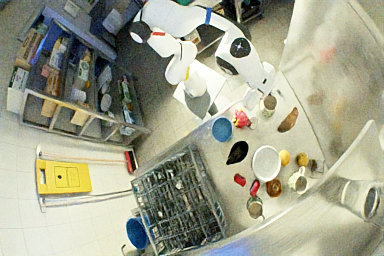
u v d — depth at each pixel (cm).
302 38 41.9
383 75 9.5
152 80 225.7
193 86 98.3
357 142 17.8
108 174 151.4
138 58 250.3
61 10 135.3
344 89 29.4
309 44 39.5
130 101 208.8
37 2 78.0
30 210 48.6
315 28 31.5
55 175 82.0
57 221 69.1
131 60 258.0
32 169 63.7
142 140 214.5
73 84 123.0
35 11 76.4
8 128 45.8
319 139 59.2
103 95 178.2
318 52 36.4
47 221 60.0
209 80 109.2
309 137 63.9
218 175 81.4
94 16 222.9
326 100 43.1
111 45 268.5
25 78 52.9
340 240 15.3
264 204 68.8
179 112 197.2
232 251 26.2
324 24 26.2
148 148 208.0
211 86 107.8
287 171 66.7
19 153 54.0
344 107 32.2
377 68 11.2
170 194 89.5
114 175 159.8
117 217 133.5
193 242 69.6
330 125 45.3
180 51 72.4
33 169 64.7
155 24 45.5
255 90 53.1
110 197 138.6
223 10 171.6
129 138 199.7
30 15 69.2
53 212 69.3
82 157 119.1
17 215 34.7
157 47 65.8
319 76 42.1
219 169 81.8
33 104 78.9
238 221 72.5
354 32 15.3
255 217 62.5
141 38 51.0
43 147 81.8
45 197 67.6
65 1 146.4
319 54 36.3
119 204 145.6
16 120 56.0
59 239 62.5
